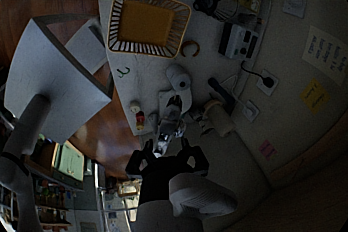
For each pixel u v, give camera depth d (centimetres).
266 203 27.6
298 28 16.4
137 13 22.0
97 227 113.6
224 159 49.7
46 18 13.3
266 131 40.9
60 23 51.7
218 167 46.9
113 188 295.2
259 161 45.3
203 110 56.3
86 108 35.4
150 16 23.6
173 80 32.2
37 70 18.1
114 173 308.8
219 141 57.1
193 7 24.5
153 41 29.0
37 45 13.9
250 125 50.3
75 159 150.8
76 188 120.1
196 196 6.3
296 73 23.5
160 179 11.7
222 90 40.6
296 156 25.7
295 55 21.7
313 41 13.2
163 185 10.9
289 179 27.0
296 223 6.6
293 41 20.4
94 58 72.3
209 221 29.9
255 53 37.4
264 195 34.1
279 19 21.4
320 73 14.5
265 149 41.7
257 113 44.2
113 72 31.7
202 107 58.6
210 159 49.9
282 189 28.2
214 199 7.0
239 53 32.5
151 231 6.1
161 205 8.5
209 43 34.5
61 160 112.9
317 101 17.3
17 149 9.5
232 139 57.9
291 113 28.2
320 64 13.6
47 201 71.6
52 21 17.0
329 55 9.4
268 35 29.1
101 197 323.9
